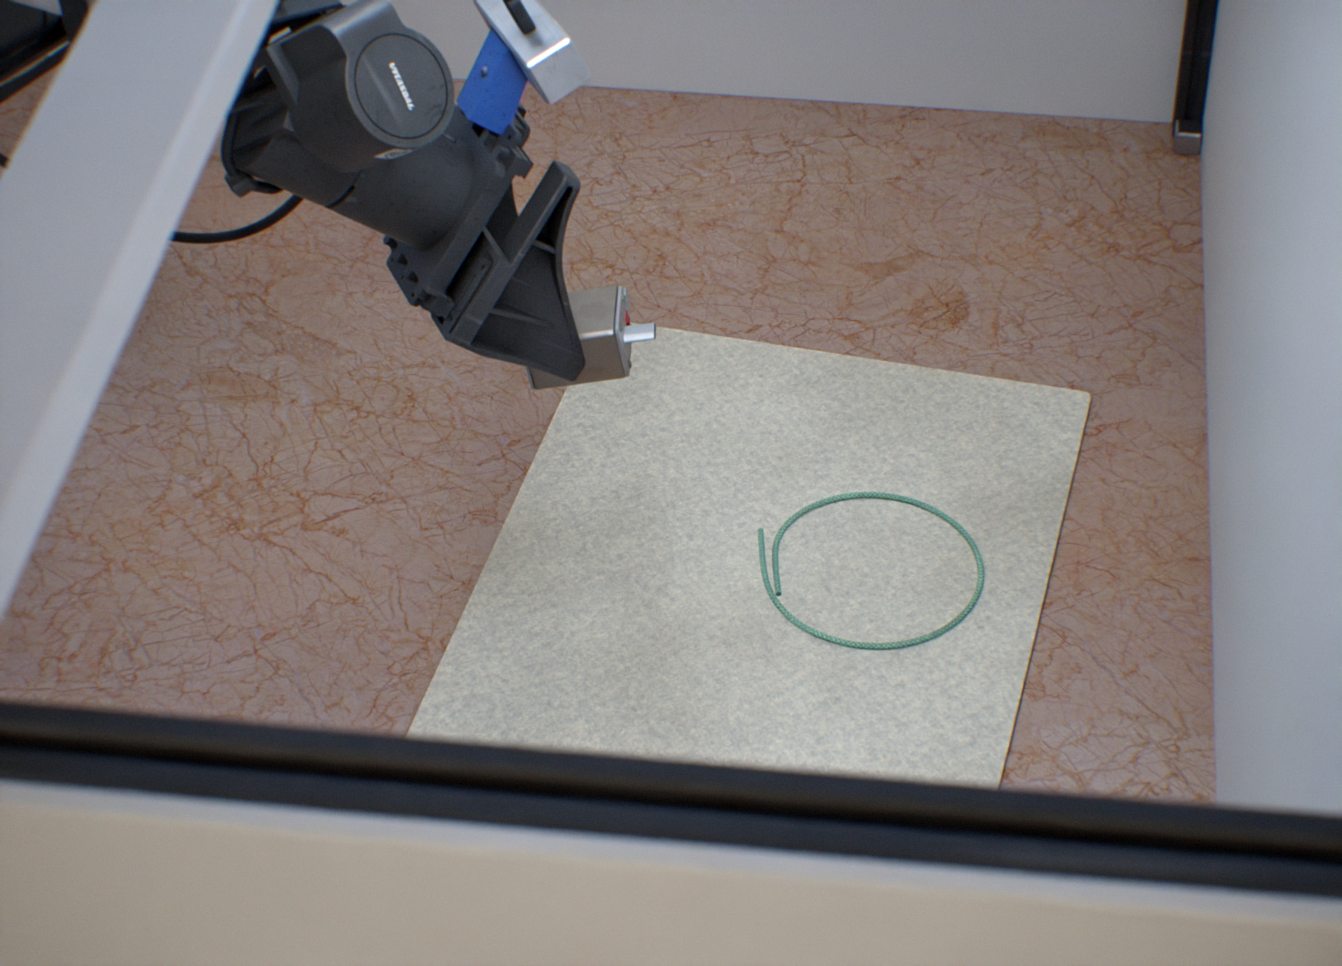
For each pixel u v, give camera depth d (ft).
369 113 4.038
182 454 5.661
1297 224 4.324
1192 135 6.393
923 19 6.433
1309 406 3.997
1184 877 1.513
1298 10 4.531
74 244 1.879
